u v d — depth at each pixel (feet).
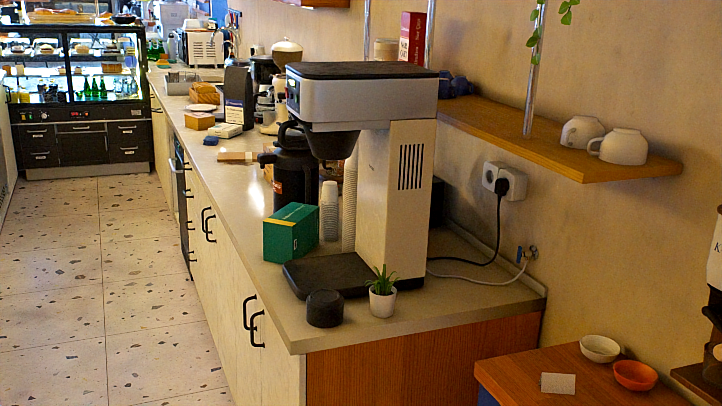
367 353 5.381
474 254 6.775
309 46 11.803
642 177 4.305
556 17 5.468
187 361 9.939
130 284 12.248
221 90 15.029
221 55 18.349
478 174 6.823
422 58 7.057
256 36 15.565
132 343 10.361
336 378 5.345
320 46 11.228
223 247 8.227
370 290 5.459
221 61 18.401
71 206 16.012
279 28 13.586
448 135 7.342
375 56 7.479
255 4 15.359
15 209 15.692
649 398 4.557
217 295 9.101
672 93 4.442
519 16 5.936
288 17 12.891
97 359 9.919
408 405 5.727
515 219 6.274
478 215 6.897
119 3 35.891
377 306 5.418
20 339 10.378
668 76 4.461
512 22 6.042
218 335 9.360
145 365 9.808
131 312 11.273
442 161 7.527
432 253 6.760
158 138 16.266
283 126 5.368
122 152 18.225
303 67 5.330
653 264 4.730
